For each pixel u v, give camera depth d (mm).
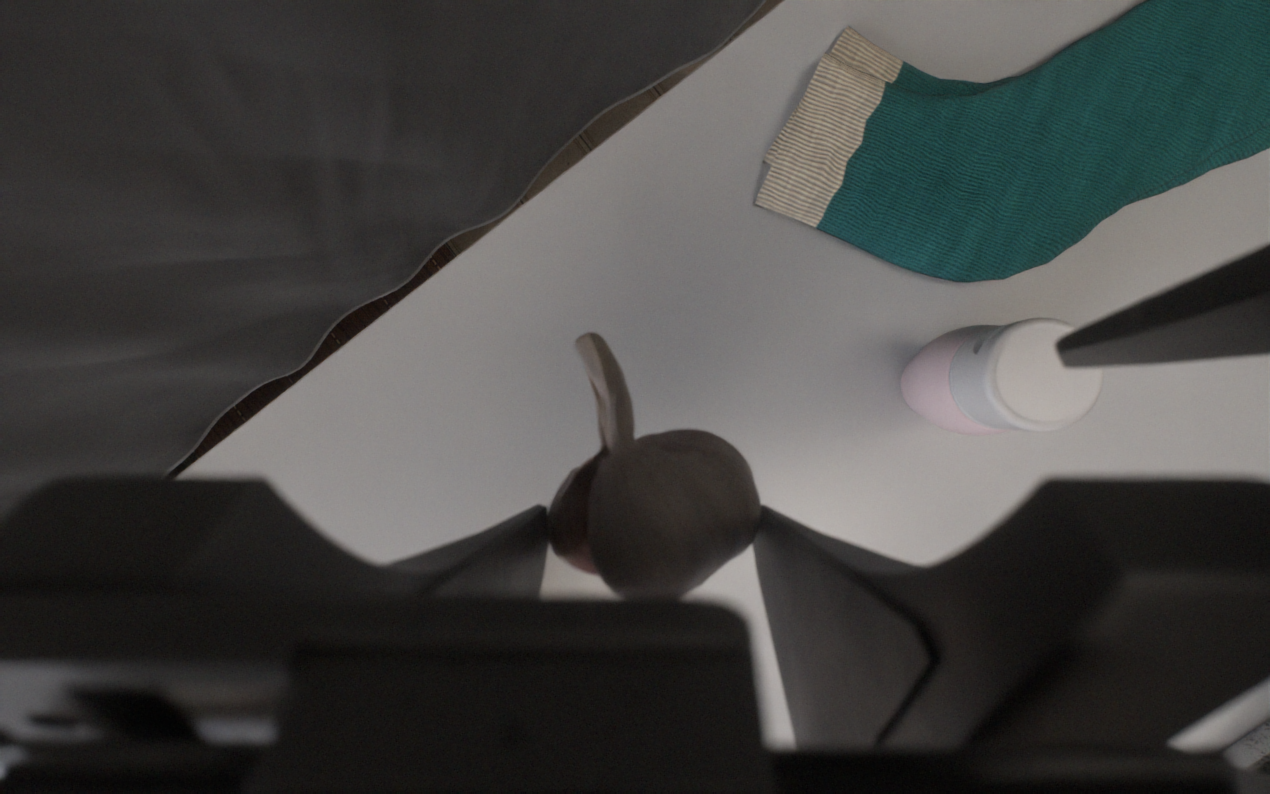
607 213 323
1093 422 302
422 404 331
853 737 90
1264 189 297
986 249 293
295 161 210
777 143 308
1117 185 288
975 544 58
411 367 331
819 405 313
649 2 256
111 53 144
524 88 258
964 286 308
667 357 320
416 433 331
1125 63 288
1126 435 301
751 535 141
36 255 180
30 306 189
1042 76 291
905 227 297
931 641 67
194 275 231
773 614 137
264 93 179
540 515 149
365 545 333
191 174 183
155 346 241
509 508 326
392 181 252
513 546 123
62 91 142
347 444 334
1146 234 301
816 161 299
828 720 101
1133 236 301
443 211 296
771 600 139
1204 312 75
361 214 259
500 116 260
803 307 314
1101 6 303
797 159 301
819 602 103
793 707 123
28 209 166
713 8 282
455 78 220
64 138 150
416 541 330
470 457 328
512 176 303
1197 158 285
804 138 300
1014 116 292
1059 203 290
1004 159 292
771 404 315
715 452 144
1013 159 292
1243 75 284
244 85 173
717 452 144
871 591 82
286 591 52
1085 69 289
